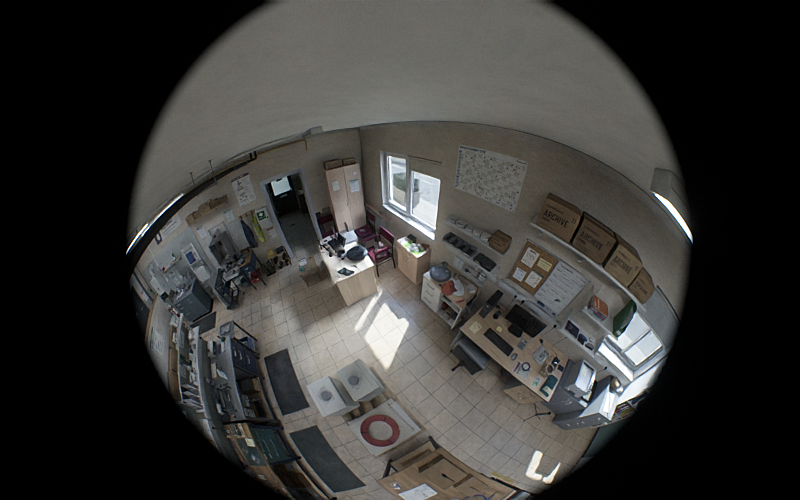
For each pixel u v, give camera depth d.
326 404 1.026
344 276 2.497
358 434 1.026
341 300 2.970
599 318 0.766
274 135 0.925
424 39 0.101
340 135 3.132
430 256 3.070
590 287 0.982
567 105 0.165
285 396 1.371
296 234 4.705
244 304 2.517
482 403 1.514
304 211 5.609
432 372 1.988
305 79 0.175
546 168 1.072
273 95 0.187
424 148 2.147
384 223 3.938
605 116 0.093
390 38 0.098
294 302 2.813
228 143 0.396
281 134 1.039
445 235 2.336
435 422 1.366
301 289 3.088
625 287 0.511
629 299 0.553
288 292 2.985
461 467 0.485
